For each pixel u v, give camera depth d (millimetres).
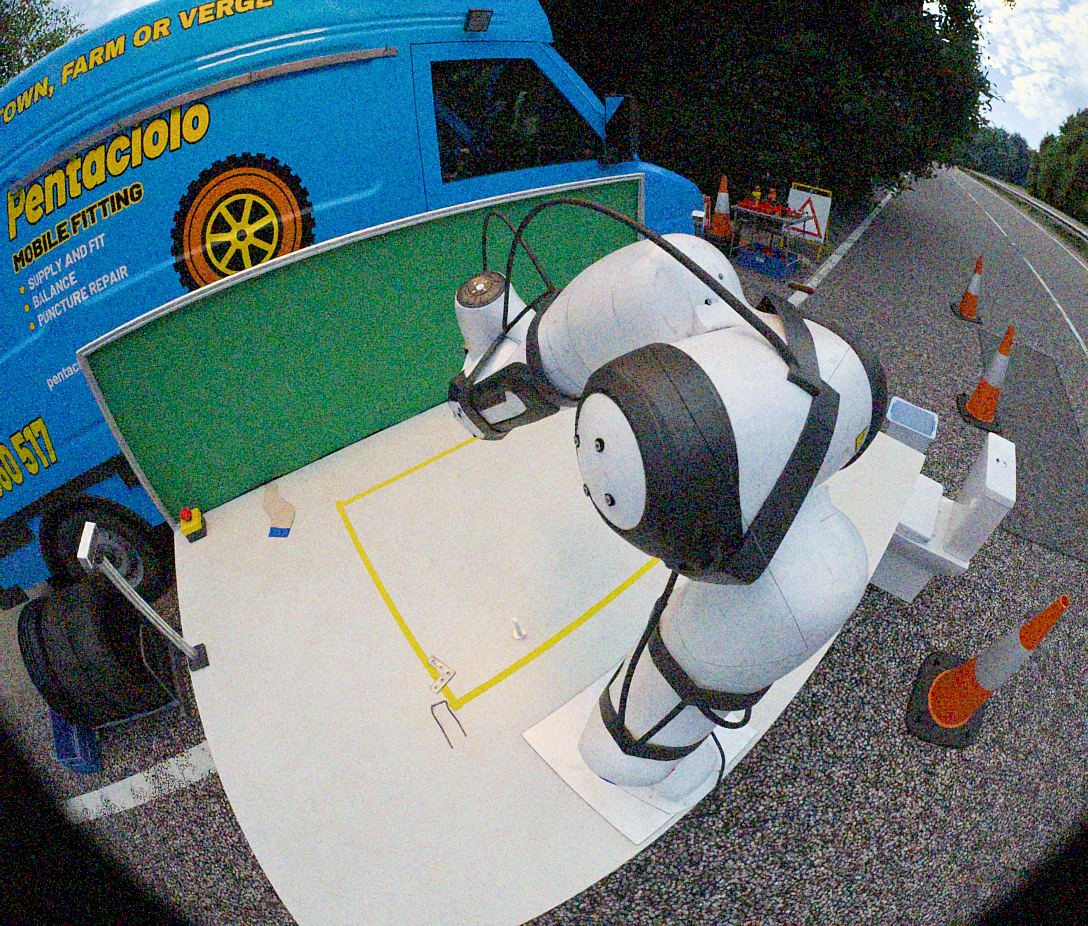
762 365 211
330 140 1431
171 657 1079
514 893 308
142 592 1271
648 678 302
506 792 483
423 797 455
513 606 820
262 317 942
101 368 637
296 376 1061
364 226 1647
